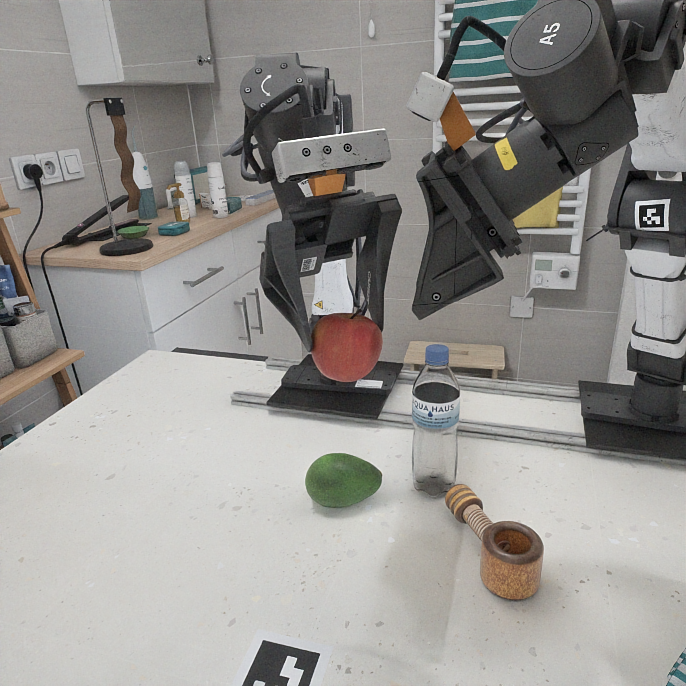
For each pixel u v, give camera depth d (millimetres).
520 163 398
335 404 920
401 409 945
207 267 1648
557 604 575
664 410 800
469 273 431
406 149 1950
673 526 667
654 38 372
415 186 1992
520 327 2079
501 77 1658
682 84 469
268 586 615
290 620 574
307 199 456
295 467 812
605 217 1835
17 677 531
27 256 1452
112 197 1789
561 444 817
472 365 1979
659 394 792
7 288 1266
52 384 1623
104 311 1454
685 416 817
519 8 1570
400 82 1868
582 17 323
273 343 2134
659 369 762
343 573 627
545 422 887
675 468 766
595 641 535
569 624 553
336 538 677
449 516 702
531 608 572
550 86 336
